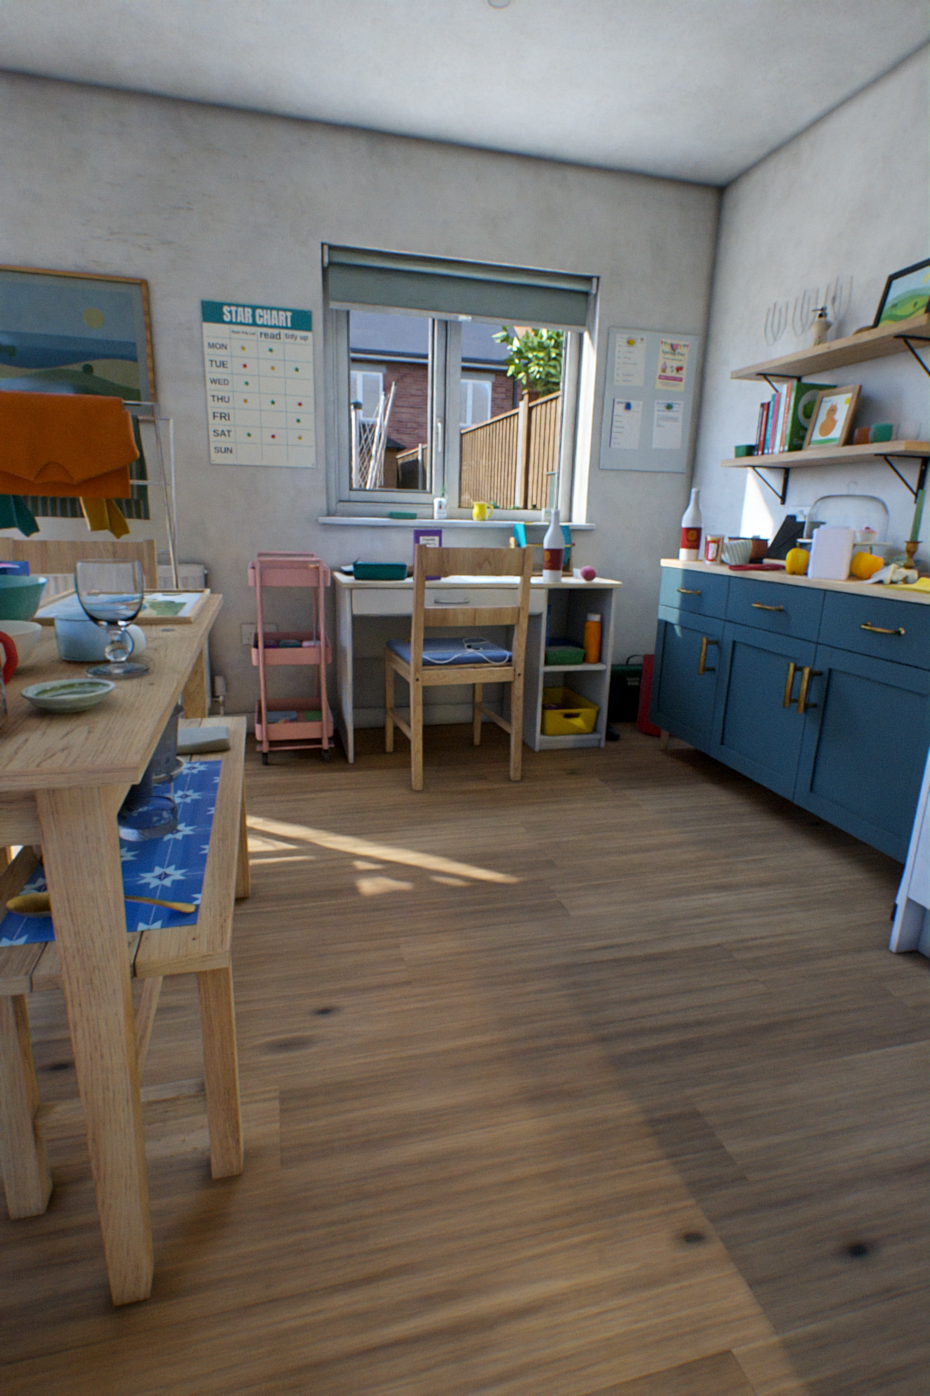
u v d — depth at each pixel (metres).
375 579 2.789
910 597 1.831
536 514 3.512
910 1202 1.079
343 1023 1.423
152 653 1.160
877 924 1.828
